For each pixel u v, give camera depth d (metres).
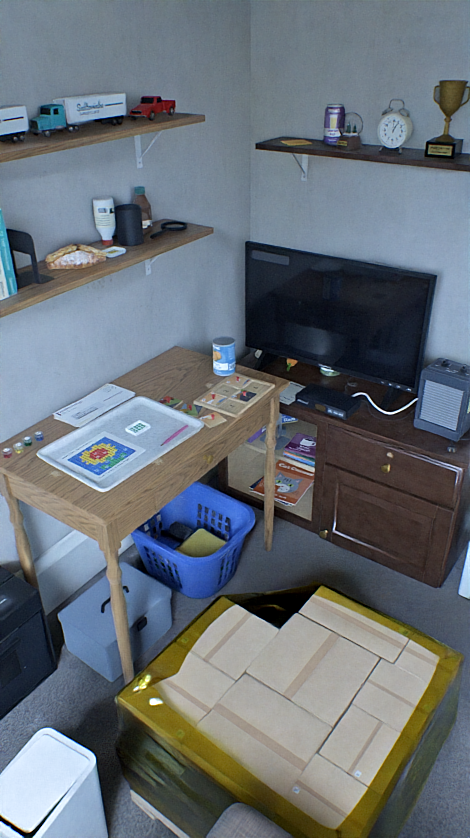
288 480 2.860
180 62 2.077
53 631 2.251
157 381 2.209
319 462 2.468
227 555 2.303
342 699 1.492
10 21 1.580
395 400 2.422
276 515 2.739
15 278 1.736
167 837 1.681
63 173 1.837
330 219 2.442
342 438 2.328
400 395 2.453
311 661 1.580
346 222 2.410
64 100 1.646
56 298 1.950
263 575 2.459
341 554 2.548
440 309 2.344
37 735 1.548
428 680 1.533
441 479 2.159
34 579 2.105
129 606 2.118
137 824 1.710
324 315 2.405
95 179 1.937
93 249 1.814
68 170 1.848
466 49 1.946
